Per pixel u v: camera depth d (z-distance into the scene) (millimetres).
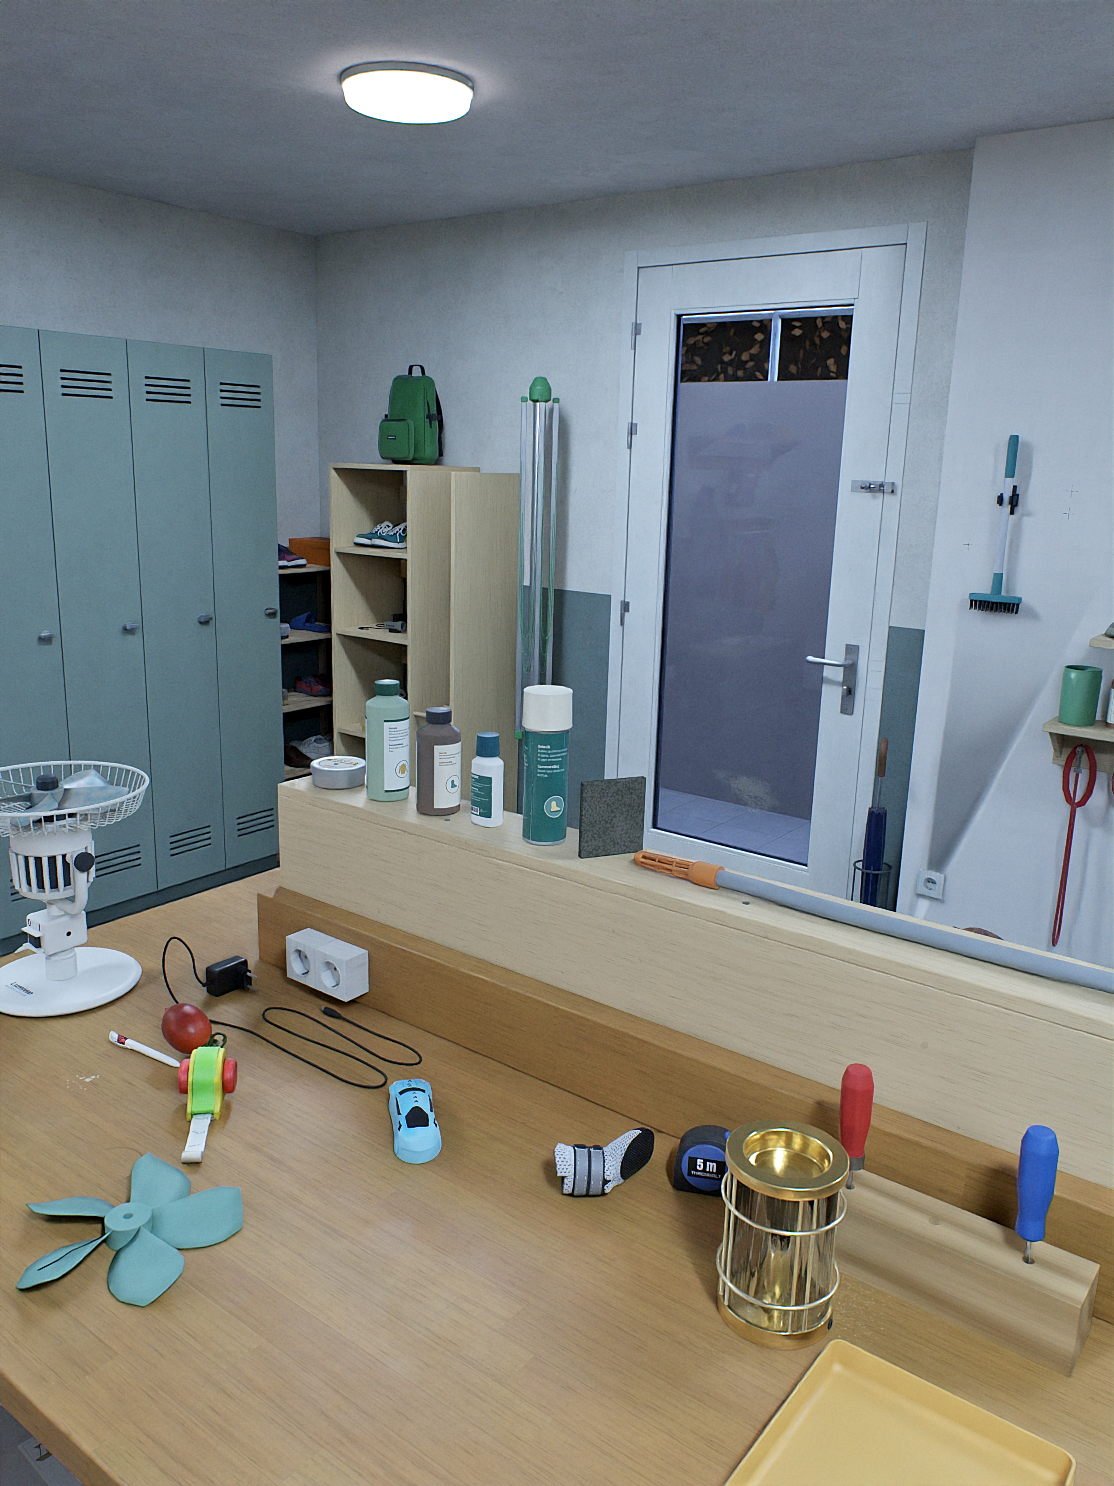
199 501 4091
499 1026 1470
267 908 1725
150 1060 1464
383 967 1587
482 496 4178
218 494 4149
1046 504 3163
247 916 1924
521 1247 1137
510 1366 987
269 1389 956
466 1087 1422
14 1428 1393
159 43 2571
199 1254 1114
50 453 3631
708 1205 1209
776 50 2505
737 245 3680
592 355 4083
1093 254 2991
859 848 3781
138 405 3843
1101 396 3036
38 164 3714
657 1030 1348
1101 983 1097
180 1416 927
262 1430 916
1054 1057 1091
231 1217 1154
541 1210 1193
